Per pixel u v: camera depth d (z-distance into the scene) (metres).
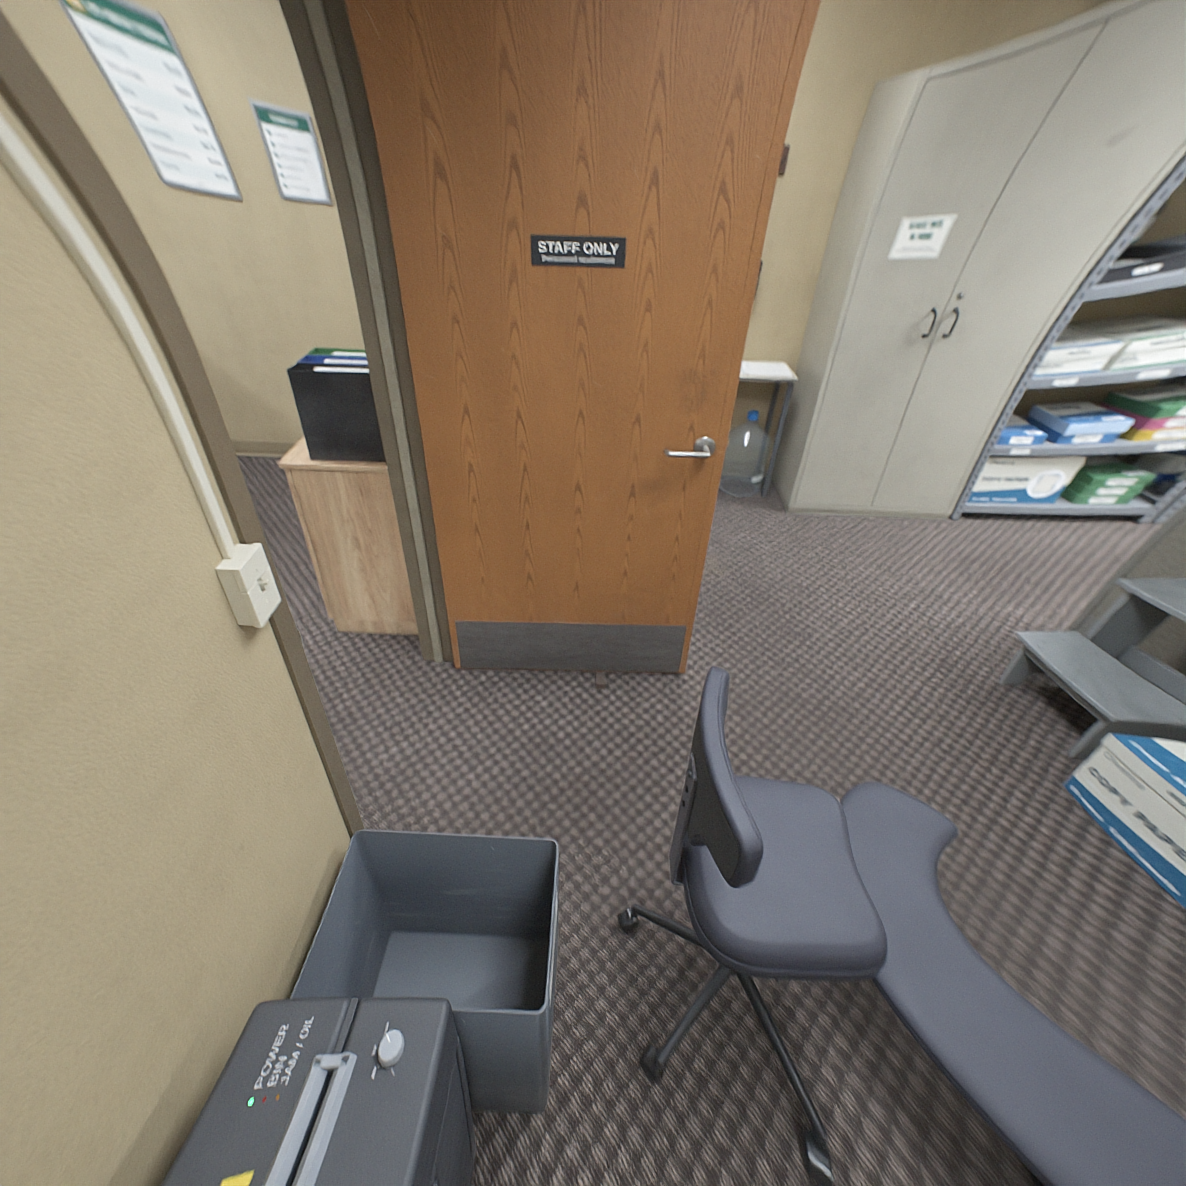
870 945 1.098
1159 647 2.411
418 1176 0.850
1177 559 2.375
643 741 2.198
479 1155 1.369
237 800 0.976
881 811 1.600
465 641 2.358
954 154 2.530
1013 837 1.954
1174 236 3.051
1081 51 2.439
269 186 3.073
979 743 2.232
